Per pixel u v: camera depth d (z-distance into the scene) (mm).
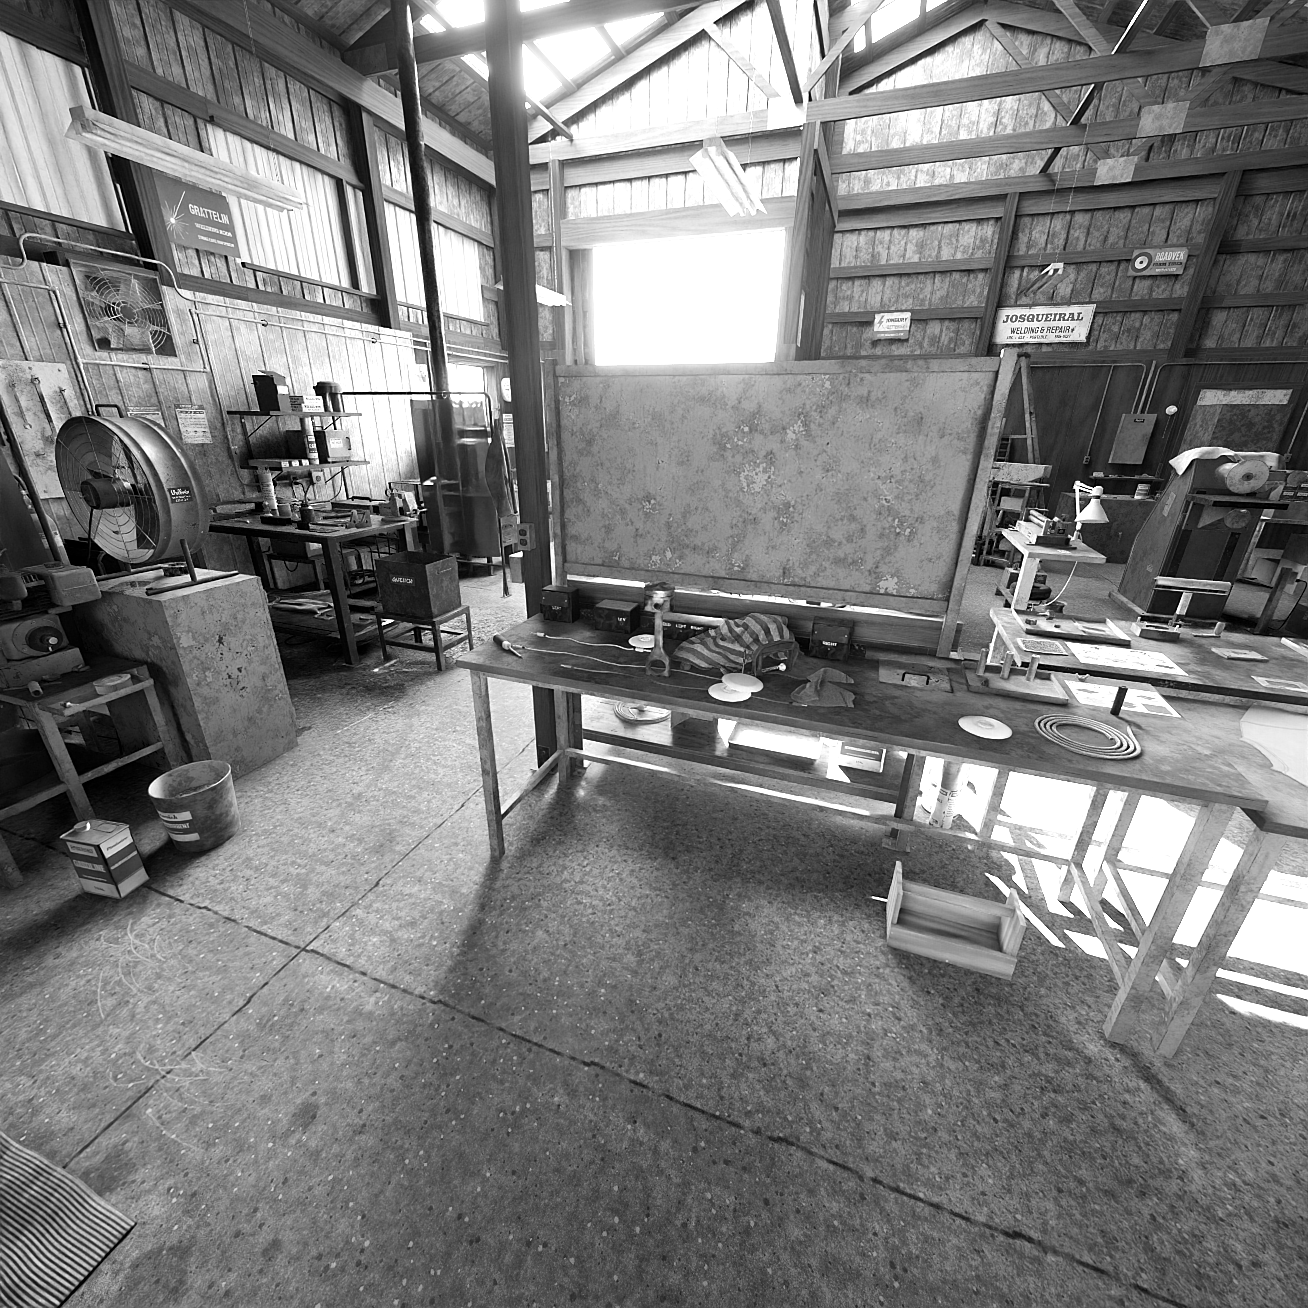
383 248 5891
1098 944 1938
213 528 3997
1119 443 8309
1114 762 1403
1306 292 7350
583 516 2353
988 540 6910
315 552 4990
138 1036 1613
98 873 2035
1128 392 8161
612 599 2464
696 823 2490
